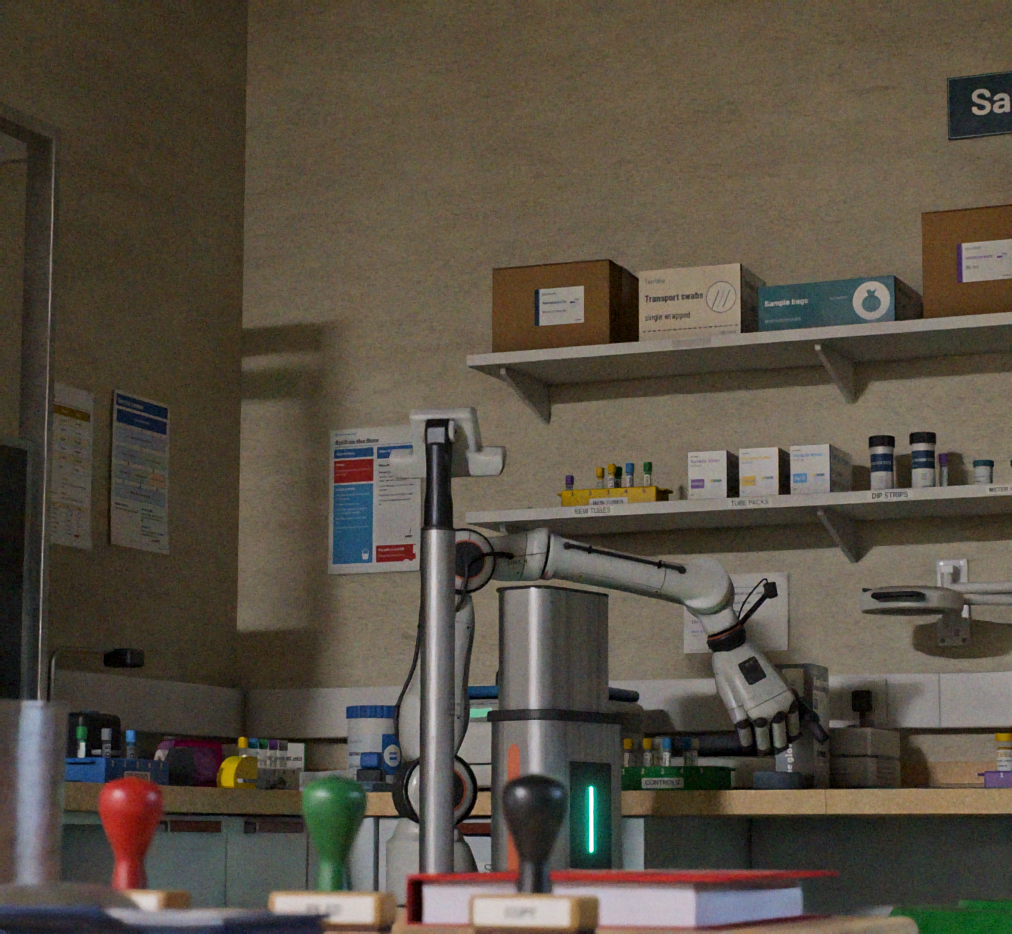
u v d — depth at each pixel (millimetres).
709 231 5026
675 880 1130
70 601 4752
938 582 4741
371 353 5284
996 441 4746
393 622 5183
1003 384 4755
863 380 4862
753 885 1230
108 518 4888
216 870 4107
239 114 5453
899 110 4905
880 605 4463
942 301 4579
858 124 4934
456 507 5162
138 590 4974
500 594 3847
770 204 4983
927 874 4660
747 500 4646
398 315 5271
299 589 5278
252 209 5442
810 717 4140
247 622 5315
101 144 4937
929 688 4683
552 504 5080
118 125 4999
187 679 5127
